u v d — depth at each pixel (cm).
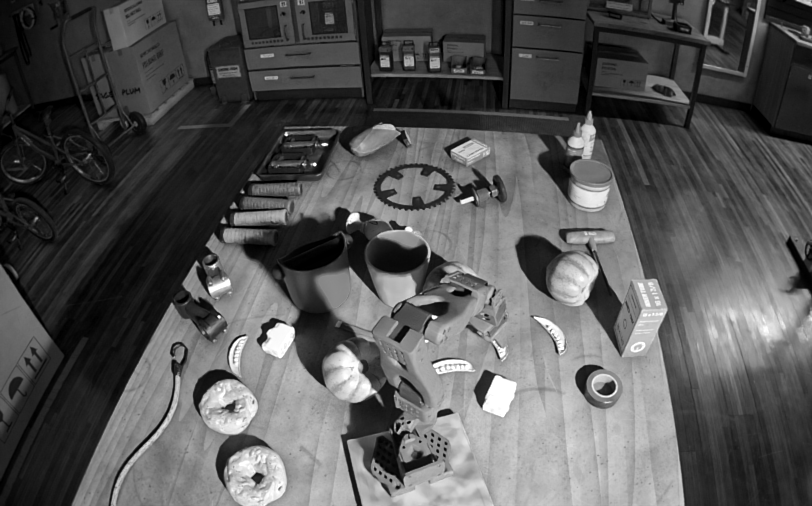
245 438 65.0
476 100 337.8
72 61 400.1
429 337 46.6
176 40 365.2
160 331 80.8
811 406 137.1
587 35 328.2
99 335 190.1
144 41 323.2
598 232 91.9
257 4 304.8
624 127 304.3
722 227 222.4
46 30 375.4
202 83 405.3
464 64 332.3
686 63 322.0
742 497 118.7
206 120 345.9
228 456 62.7
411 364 46.3
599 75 308.0
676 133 298.8
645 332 67.5
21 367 151.8
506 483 58.4
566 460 59.9
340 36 315.3
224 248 97.3
